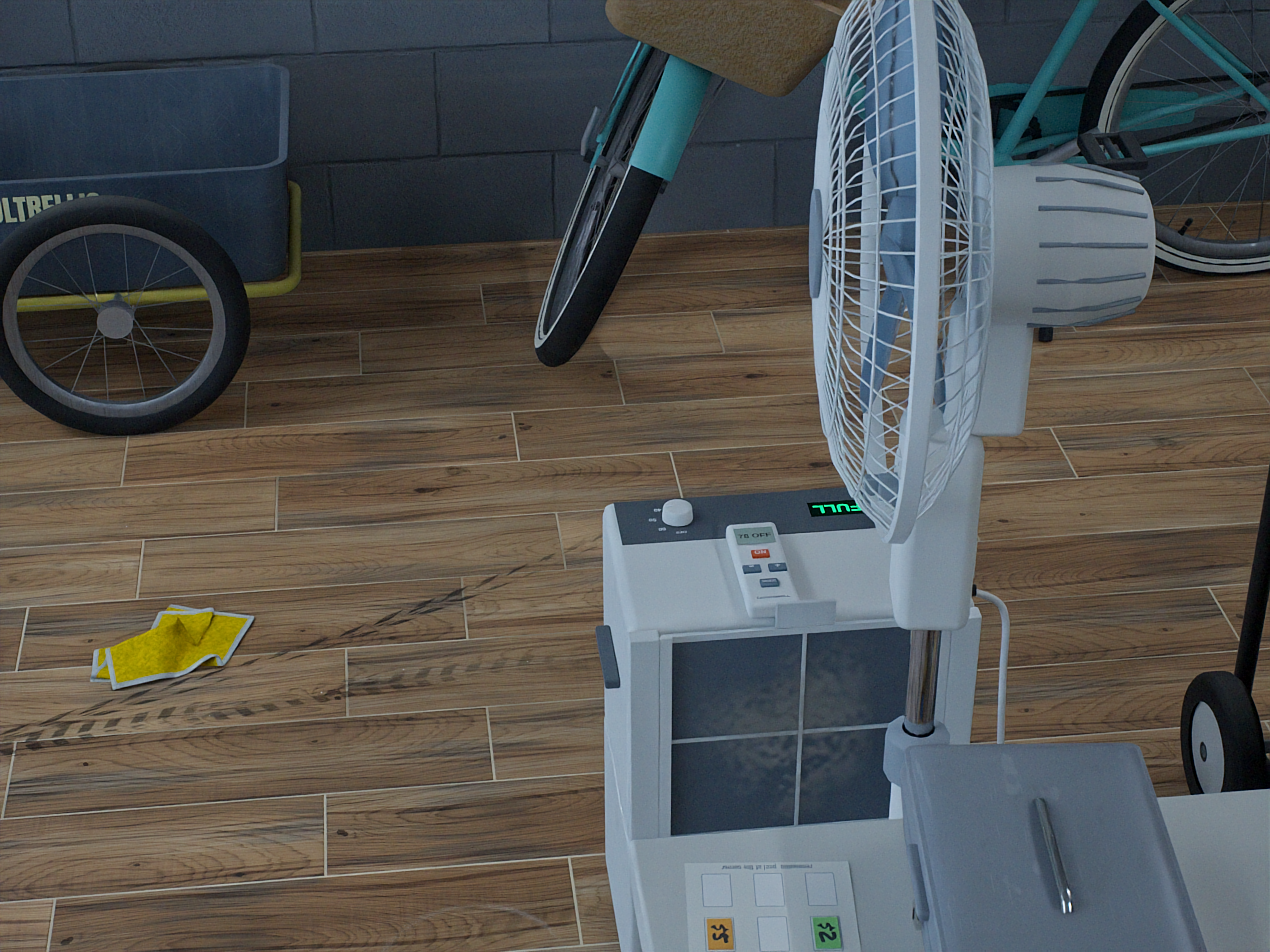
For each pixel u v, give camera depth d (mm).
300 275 3579
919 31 1474
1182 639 3082
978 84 1519
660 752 2275
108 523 3339
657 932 1531
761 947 1517
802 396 3655
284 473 3458
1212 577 3209
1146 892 1442
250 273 3526
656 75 3835
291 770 2849
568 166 4086
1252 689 2985
